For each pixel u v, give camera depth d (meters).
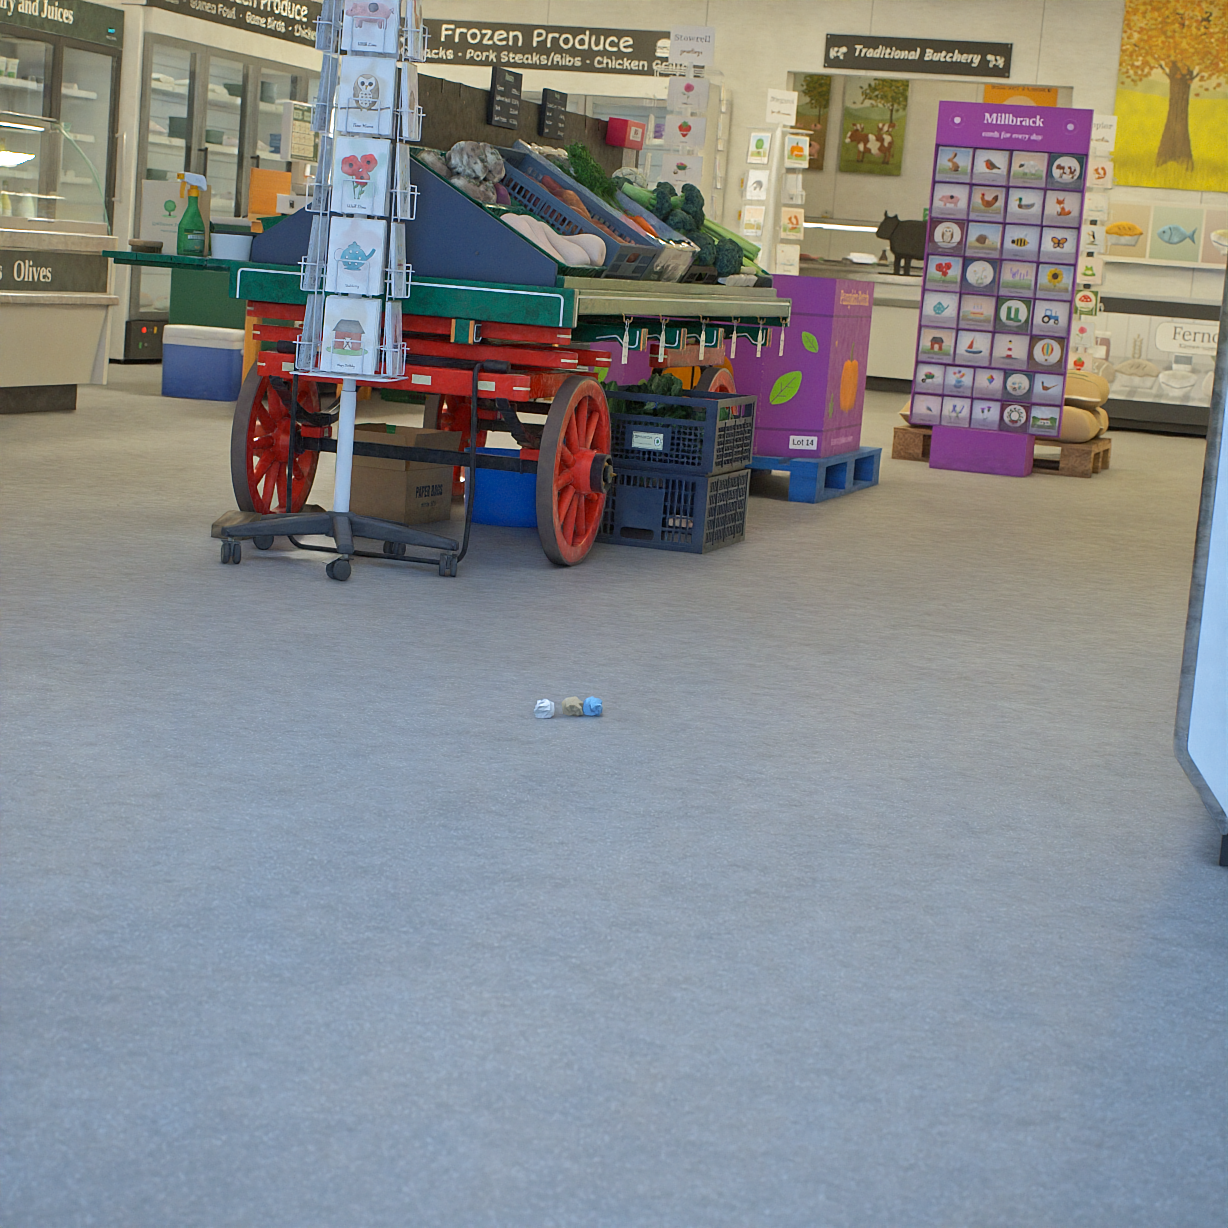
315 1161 2.260
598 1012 2.777
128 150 14.603
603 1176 2.280
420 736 4.263
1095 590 7.216
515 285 6.500
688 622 5.897
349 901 3.160
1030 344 11.532
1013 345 11.547
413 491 7.484
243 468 6.804
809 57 17.361
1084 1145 2.468
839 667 5.395
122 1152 2.244
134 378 13.549
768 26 17.422
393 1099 2.441
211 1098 2.402
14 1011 2.617
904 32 17.155
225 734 4.148
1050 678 5.479
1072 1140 2.479
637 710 4.678
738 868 3.501
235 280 6.725
